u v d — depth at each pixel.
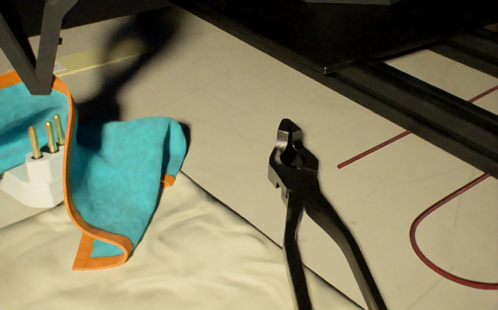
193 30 0.642
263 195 0.393
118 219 0.354
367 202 0.390
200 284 0.321
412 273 0.335
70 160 0.352
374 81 0.482
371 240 0.358
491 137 0.408
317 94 0.521
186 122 0.472
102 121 0.444
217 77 0.544
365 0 0.617
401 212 0.382
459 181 0.414
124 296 0.312
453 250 0.352
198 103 0.500
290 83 0.538
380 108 0.485
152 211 0.363
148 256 0.338
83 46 0.596
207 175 0.410
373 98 0.490
